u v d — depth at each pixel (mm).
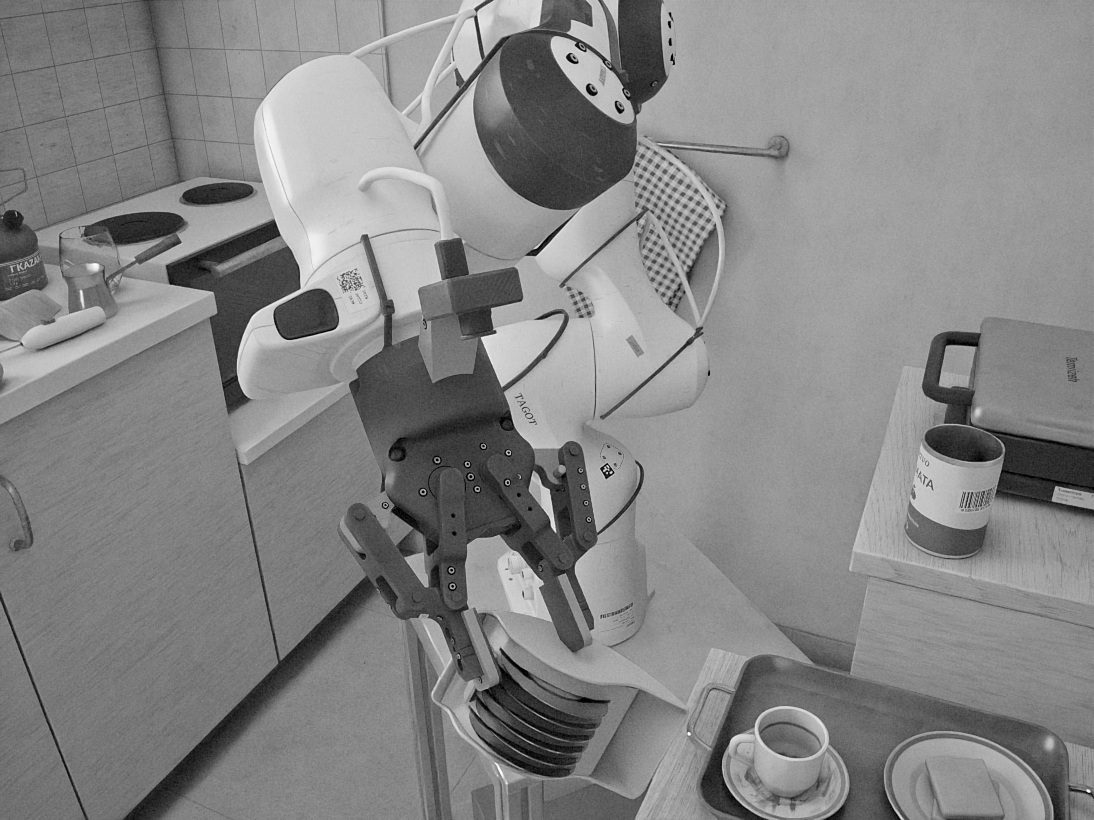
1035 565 875
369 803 1696
